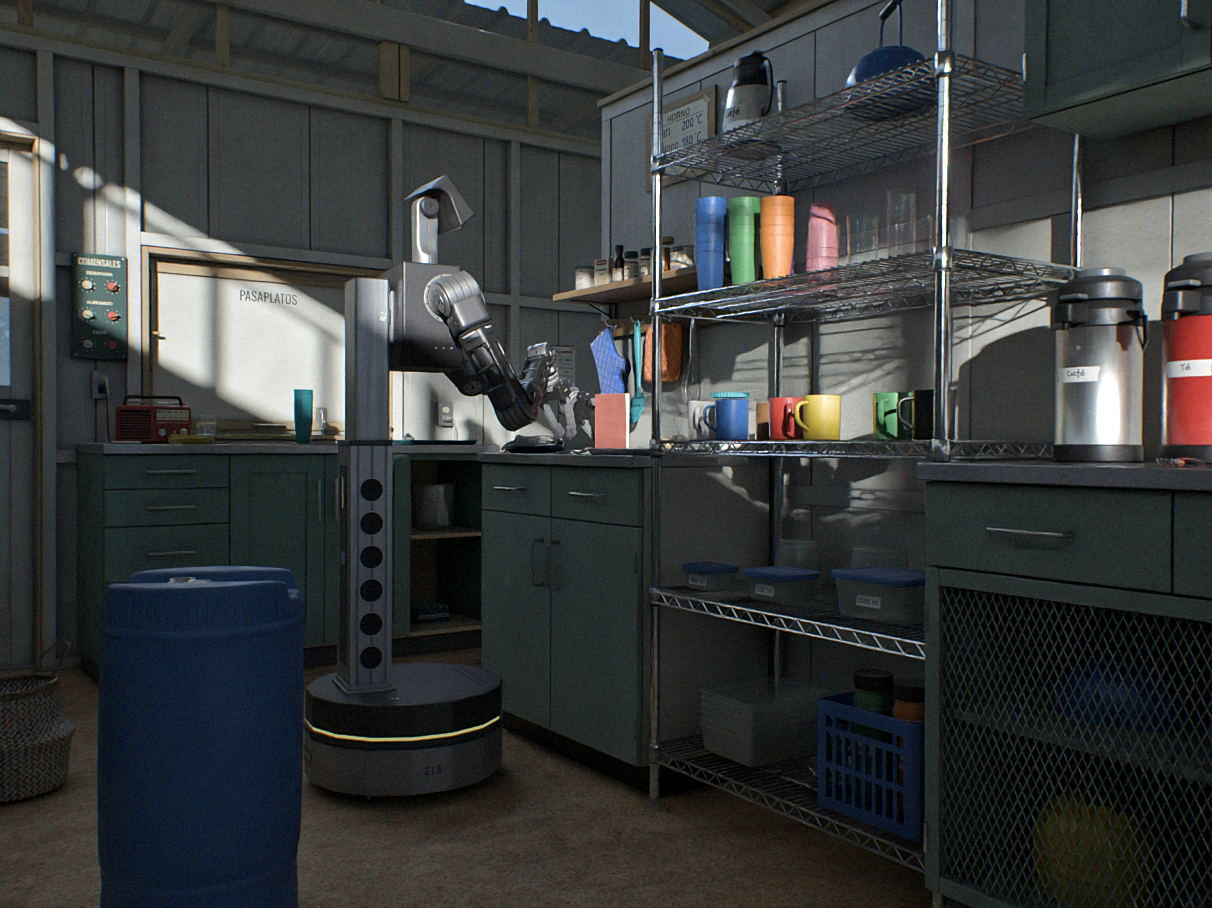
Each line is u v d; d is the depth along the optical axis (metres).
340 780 2.729
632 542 2.759
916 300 2.571
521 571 3.226
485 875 2.295
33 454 4.392
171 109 4.623
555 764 3.079
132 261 4.494
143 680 1.867
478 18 5.613
